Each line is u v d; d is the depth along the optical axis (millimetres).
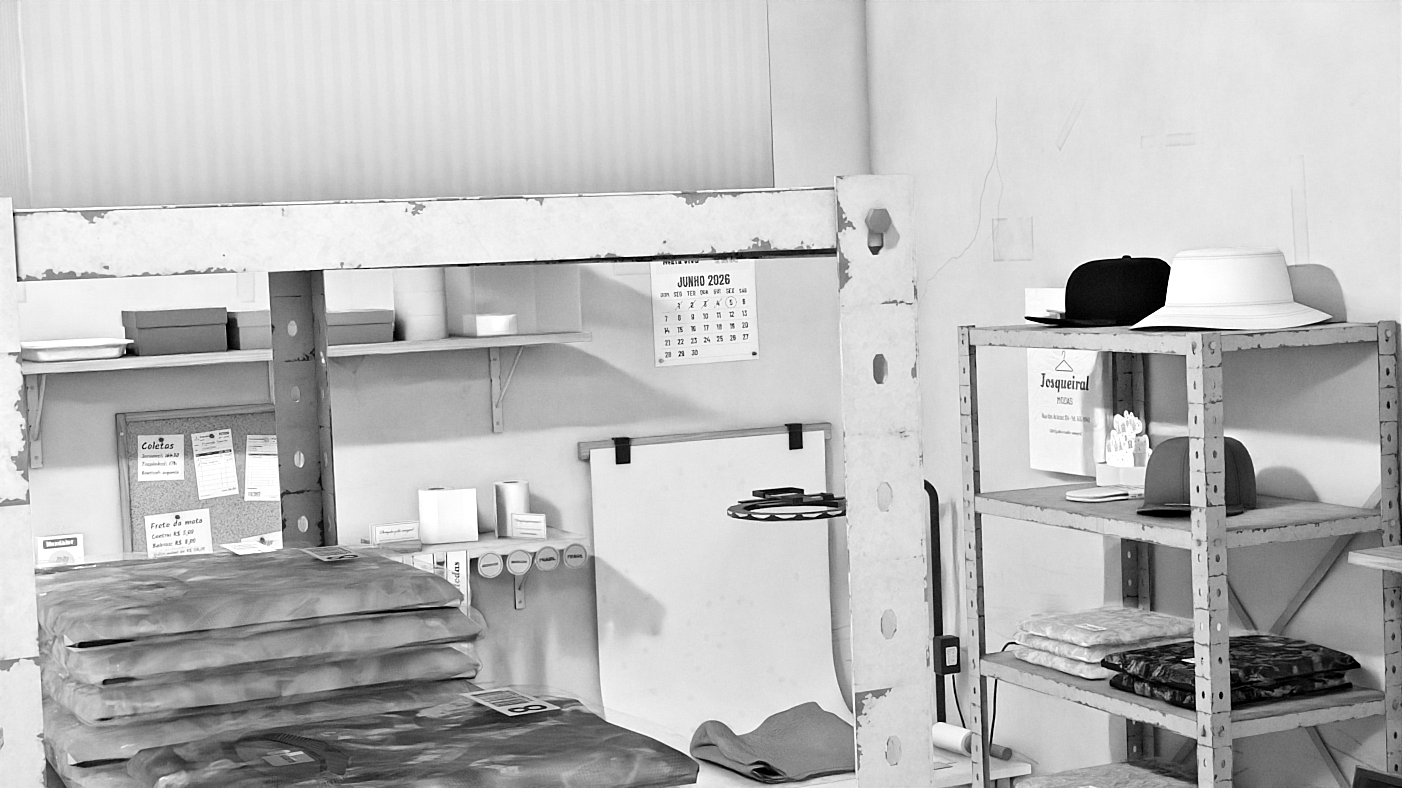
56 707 1193
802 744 4348
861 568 863
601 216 812
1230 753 3180
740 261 4578
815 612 4666
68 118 772
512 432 4381
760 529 4602
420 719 1022
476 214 791
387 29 823
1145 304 3566
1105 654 3433
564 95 857
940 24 4409
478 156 842
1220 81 3626
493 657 4385
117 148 780
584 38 860
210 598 1153
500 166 846
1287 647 3418
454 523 4216
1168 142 3762
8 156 798
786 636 4639
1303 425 3494
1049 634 3608
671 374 4524
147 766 975
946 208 4433
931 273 4502
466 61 838
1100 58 3925
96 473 4041
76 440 4023
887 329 863
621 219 815
